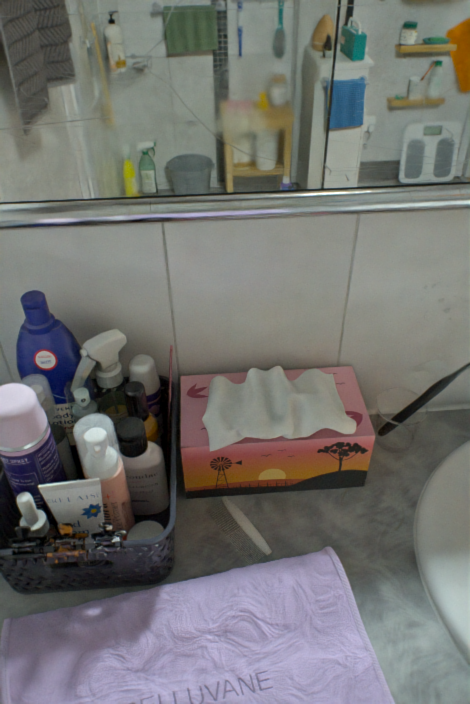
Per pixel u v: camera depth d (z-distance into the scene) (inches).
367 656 21.44
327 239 24.23
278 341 27.67
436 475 27.56
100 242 23.54
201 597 22.60
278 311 26.50
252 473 26.43
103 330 26.47
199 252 24.19
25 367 24.44
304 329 27.31
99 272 24.46
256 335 27.33
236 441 24.64
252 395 25.88
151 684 20.74
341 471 26.82
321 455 25.95
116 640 21.51
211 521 26.40
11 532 23.97
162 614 22.20
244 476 26.53
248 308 26.27
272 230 23.77
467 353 29.11
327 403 25.11
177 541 25.66
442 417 31.05
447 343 28.57
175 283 25.10
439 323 27.69
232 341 27.46
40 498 22.97
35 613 23.32
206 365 28.33
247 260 24.61
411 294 26.44
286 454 25.72
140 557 22.31
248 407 25.48
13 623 22.06
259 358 28.29
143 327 26.53
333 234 24.10
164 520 26.33
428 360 29.23
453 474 27.46
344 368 28.58
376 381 29.93
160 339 27.06
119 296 25.32
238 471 26.26
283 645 21.72
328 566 23.44
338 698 20.40
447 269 25.68
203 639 21.66
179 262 24.43
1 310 25.35
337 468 26.65
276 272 25.11
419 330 27.88
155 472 24.66
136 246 23.78
